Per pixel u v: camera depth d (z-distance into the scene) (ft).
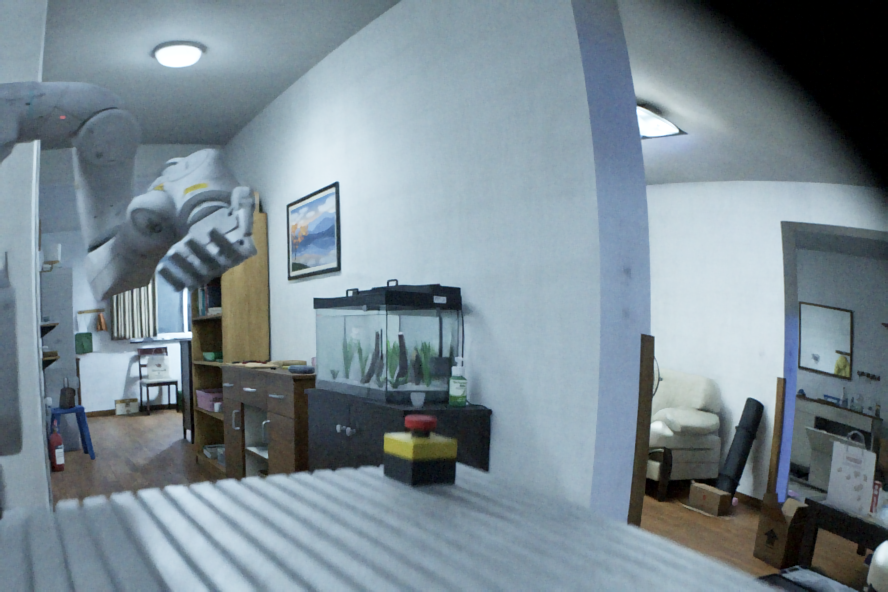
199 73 9.062
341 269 9.695
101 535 2.057
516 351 6.353
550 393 6.007
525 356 6.237
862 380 14.053
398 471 2.662
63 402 17.311
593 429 5.545
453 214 6.739
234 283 12.451
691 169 11.113
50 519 2.260
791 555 9.198
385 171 7.832
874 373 13.474
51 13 5.862
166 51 7.702
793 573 8.161
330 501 2.380
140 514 2.273
